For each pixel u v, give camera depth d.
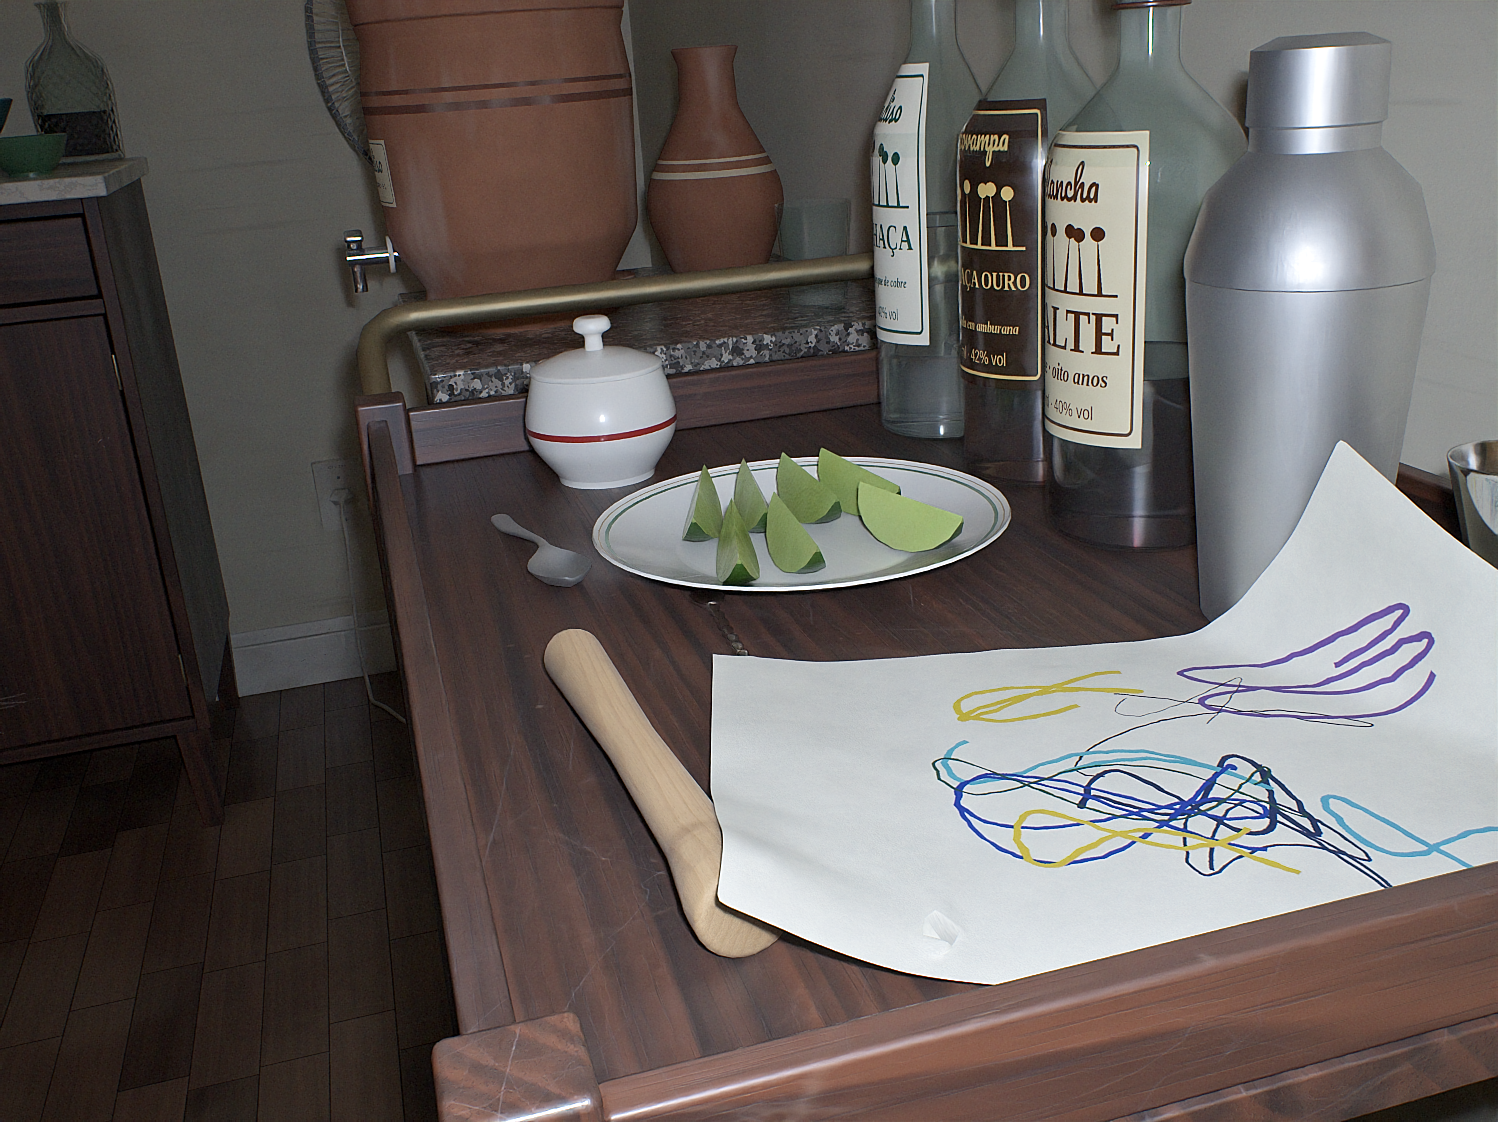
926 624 0.584
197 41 2.080
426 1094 1.423
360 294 2.252
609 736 0.468
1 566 1.778
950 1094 0.295
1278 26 0.747
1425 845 0.404
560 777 0.480
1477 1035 0.332
